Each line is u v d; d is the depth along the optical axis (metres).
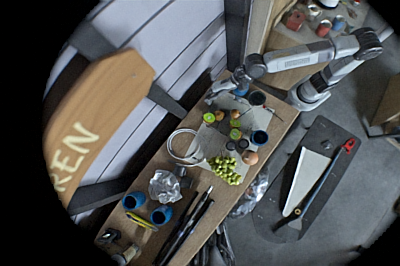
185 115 0.801
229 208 0.730
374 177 1.718
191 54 0.686
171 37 0.518
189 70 0.759
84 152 0.340
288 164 1.431
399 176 1.717
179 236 0.633
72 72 0.311
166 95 0.543
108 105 0.329
